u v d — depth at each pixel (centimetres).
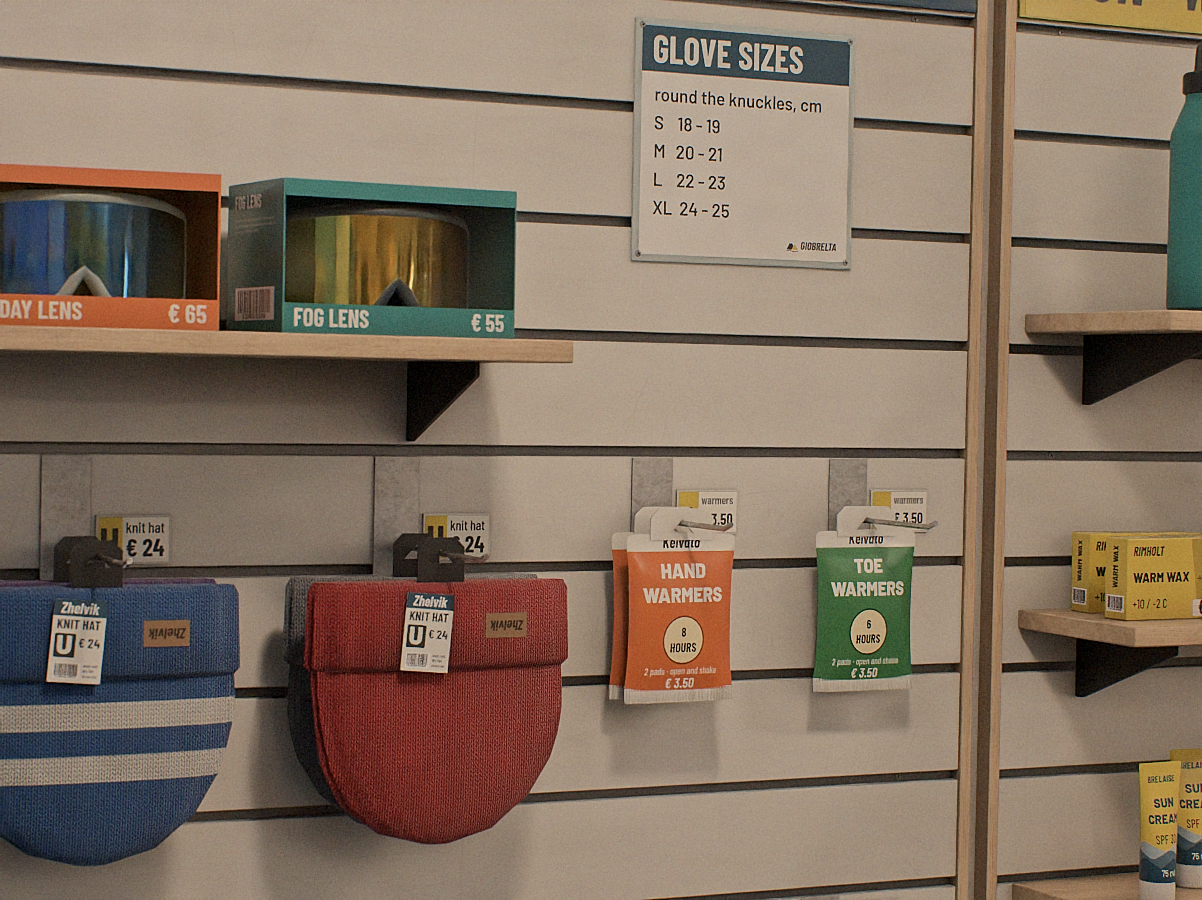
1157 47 246.7
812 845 232.9
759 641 229.9
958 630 239.0
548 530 220.7
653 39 223.2
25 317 186.0
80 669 190.9
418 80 214.4
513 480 219.2
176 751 195.3
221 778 208.9
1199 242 230.4
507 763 206.9
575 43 220.4
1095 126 243.9
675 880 227.0
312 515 211.5
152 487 205.7
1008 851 242.1
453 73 215.7
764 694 230.3
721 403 227.6
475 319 201.5
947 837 239.2
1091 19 242.6
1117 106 244.9
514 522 219.3
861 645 229.6
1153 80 246.6
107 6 203.0
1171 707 249.8
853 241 232.9
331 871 213.2
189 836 207.9
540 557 220.5
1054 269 242.4
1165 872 231.8
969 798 239.7
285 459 210.4
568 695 222.0
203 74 207.6
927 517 237.1
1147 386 247.4
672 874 226.9
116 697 193.0
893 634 231.1
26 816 190.7
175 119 205.6
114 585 194.0
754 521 229.4
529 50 218.6
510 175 218.2
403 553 209.6
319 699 200.6
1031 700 242.7
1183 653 250.2
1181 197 231.6
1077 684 244.4
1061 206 242.5
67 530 202.6
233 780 209.3
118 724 193.1
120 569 194.2
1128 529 247.0
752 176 227.8
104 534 203.8
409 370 214.2
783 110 228.9
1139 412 247.1
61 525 202.4
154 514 205.8
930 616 237.6
